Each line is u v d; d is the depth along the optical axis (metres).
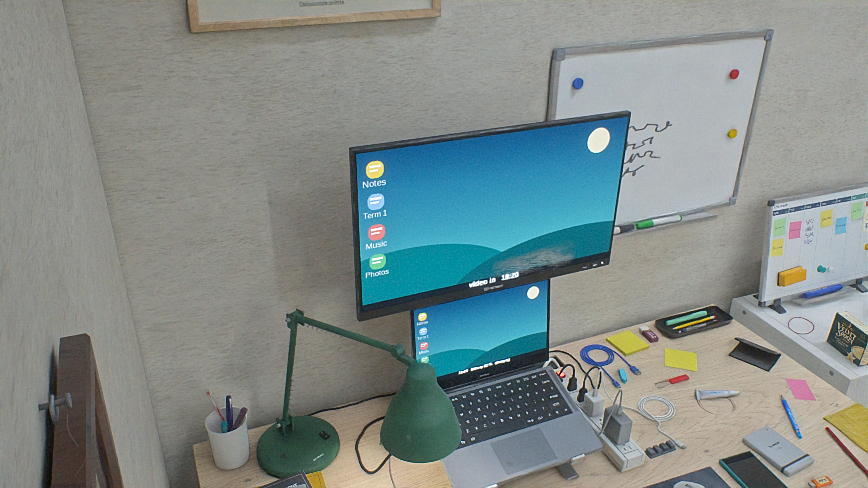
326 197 1.383
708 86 1.649
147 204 1.247
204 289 1.360
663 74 1.580
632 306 1.887
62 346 0.409
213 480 1.379
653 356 1.753
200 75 1.191
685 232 1.848
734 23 1.616
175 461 1.502
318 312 1.489
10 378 0.301
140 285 1.305
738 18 1.615
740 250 1.972
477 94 1.423
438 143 1.160
